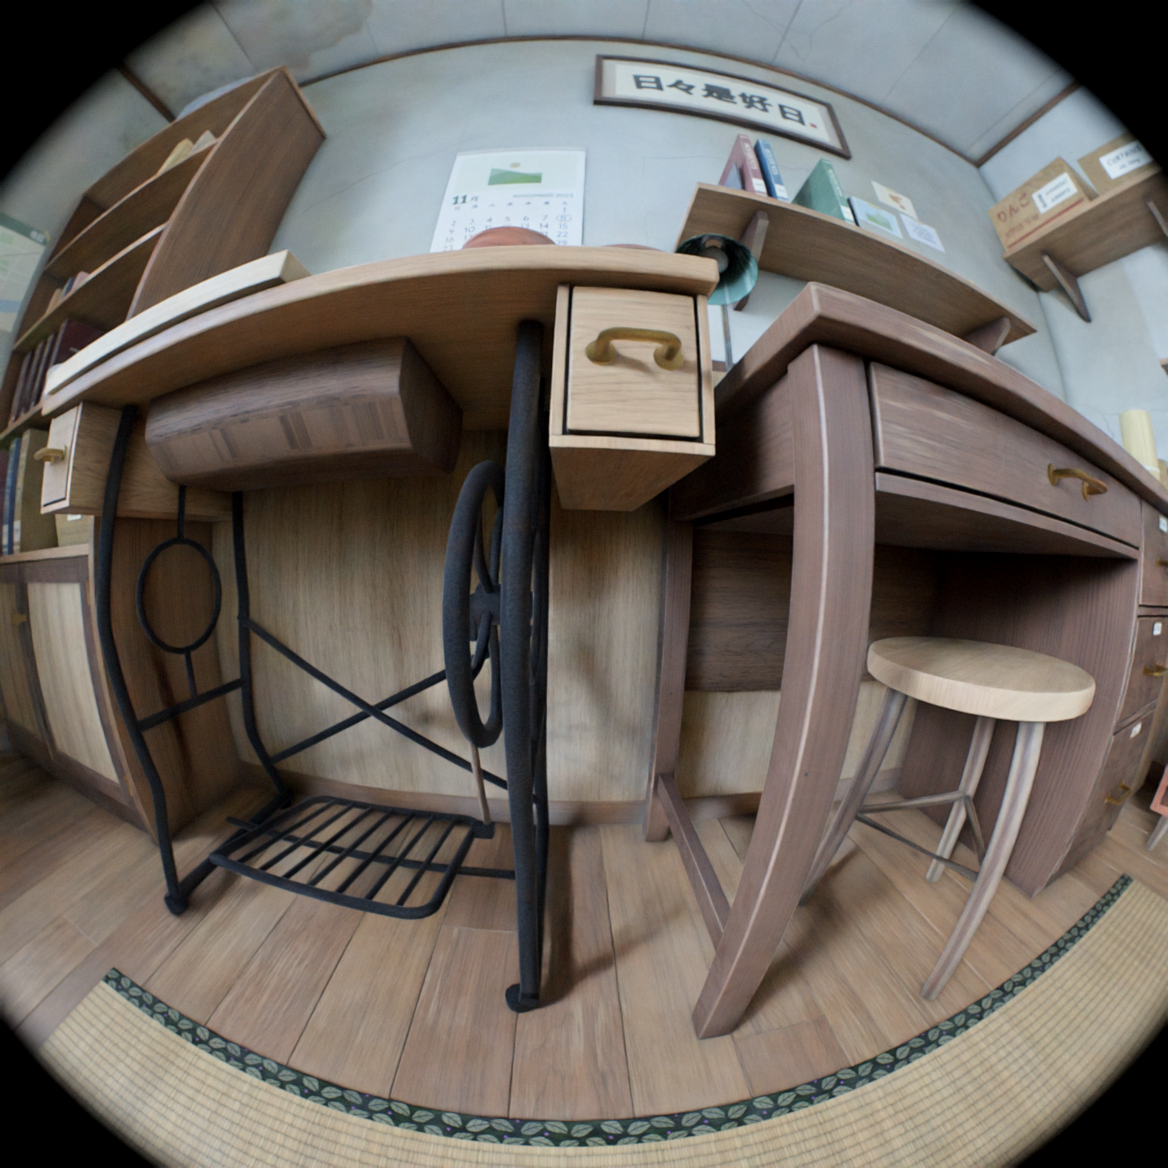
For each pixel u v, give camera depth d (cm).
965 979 23.8
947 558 66.0
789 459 26.6
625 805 73.6
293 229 57.0
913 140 55.2
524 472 30.5
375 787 71.6
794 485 25.0
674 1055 25.7
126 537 41.9
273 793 69.2
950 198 59.0
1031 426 21.6
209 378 29.9
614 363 25.3
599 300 24.6
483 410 53.8
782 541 66.7
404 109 52.4
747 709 72.5
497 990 35.1
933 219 60.7
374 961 36.0
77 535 39.7
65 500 25.9
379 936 40.6
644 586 69.3
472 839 56.4
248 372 30.3
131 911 25.4
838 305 17.2
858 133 56.0
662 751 66.0
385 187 57.1
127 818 42.0
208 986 21.8
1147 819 27.6
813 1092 16.9
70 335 34.2
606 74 50.5
